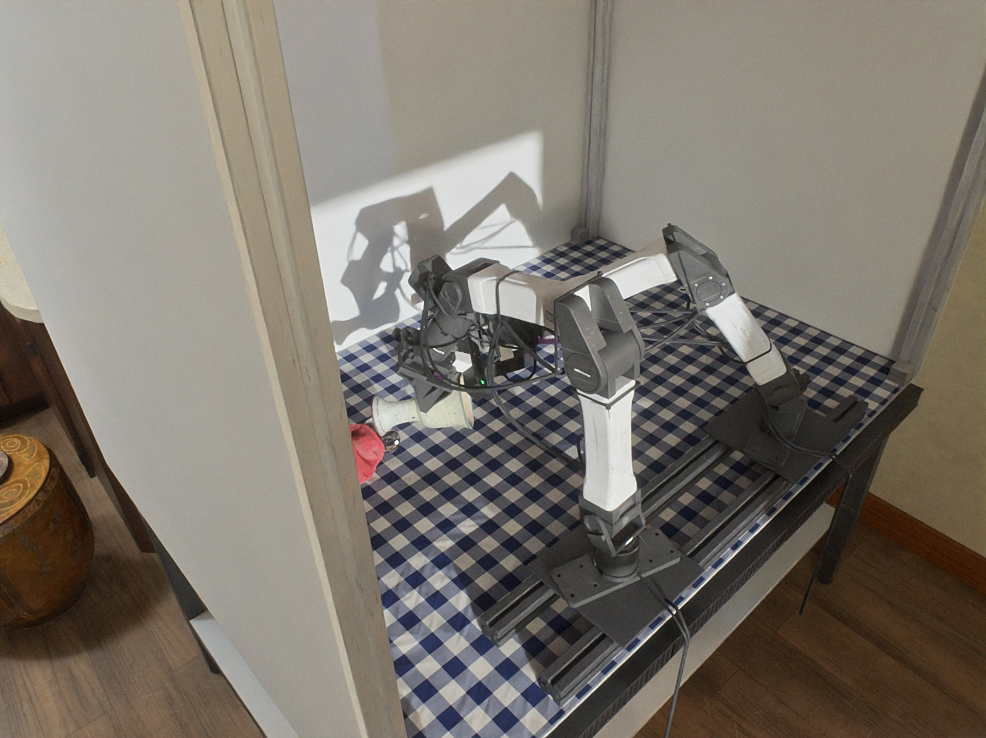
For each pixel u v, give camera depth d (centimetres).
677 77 175.8
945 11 129.4
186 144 38.1
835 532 190.0
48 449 189.6
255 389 46.8
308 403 46.7
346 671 61.6
